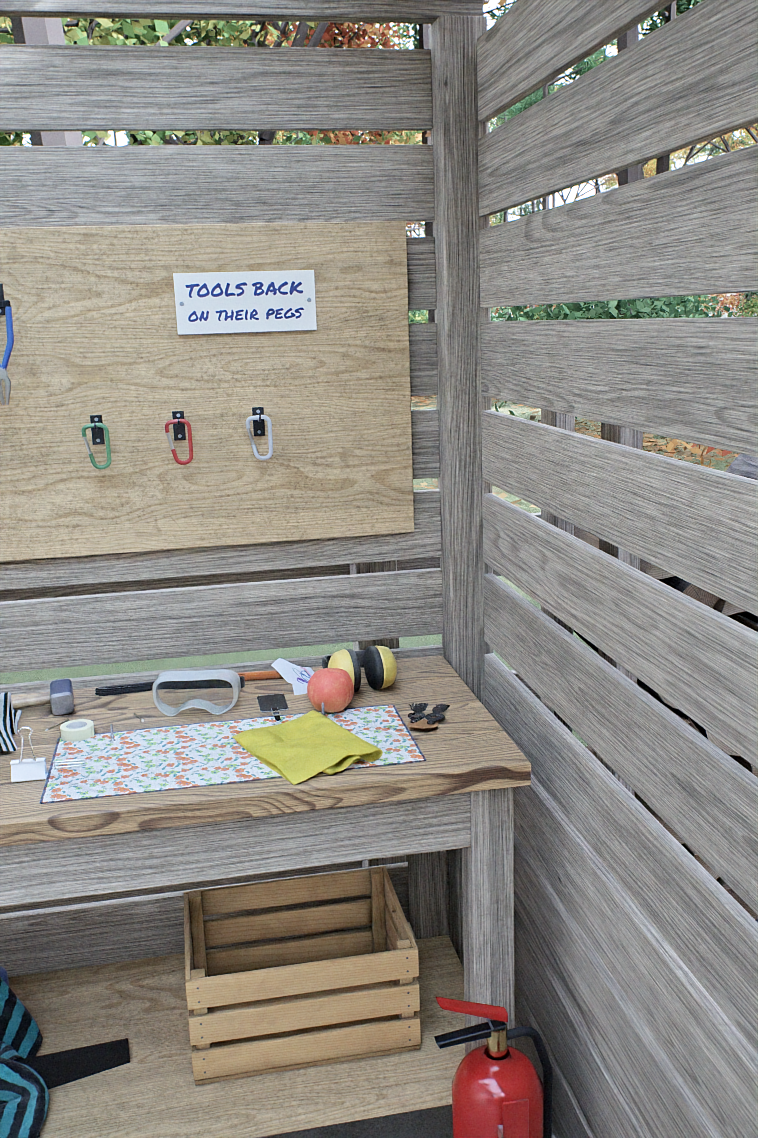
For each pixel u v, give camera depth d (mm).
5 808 1555
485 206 1929
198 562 2084
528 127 1674
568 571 1648
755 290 1062
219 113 1913
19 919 2175
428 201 2017
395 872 2316
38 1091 1767
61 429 1963
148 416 1988
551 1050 1923
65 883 1584
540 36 1593
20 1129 1718
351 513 2103
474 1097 1641
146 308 1945
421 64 1961
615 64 1342
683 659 1281
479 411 2056
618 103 1342
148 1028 1984
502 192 1827
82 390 1955
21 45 1829
